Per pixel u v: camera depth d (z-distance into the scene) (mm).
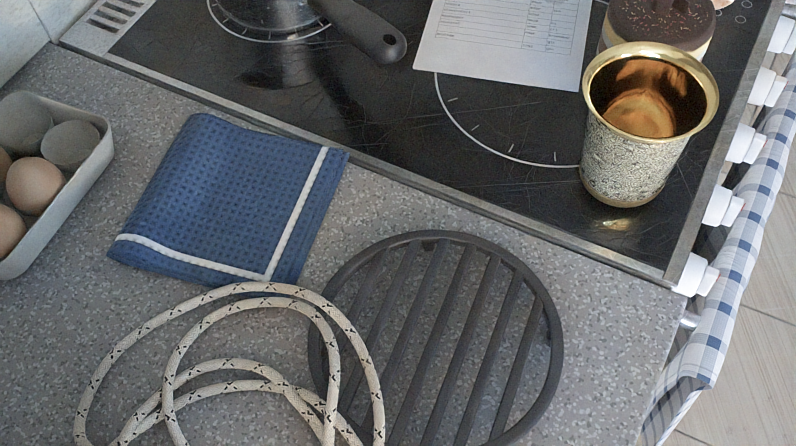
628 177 574
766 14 735
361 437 519
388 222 629
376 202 640
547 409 542
